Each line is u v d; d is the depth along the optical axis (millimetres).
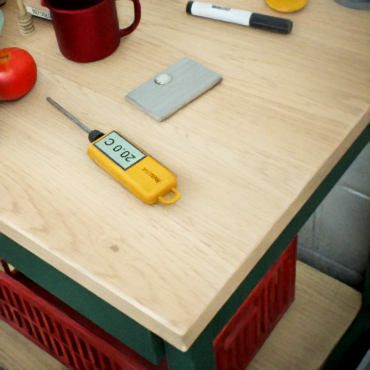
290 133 711
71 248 644
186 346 577
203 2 914
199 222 644
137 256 626
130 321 667
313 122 718
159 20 899
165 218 654
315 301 1321
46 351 1319
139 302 590
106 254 633
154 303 587
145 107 765
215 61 818
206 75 790
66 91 820
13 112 806
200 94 774
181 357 668
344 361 1243
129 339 698
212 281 594
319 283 1349
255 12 879
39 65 867
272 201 649
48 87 831
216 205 656
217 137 723
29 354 1332
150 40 870
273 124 724
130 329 680
